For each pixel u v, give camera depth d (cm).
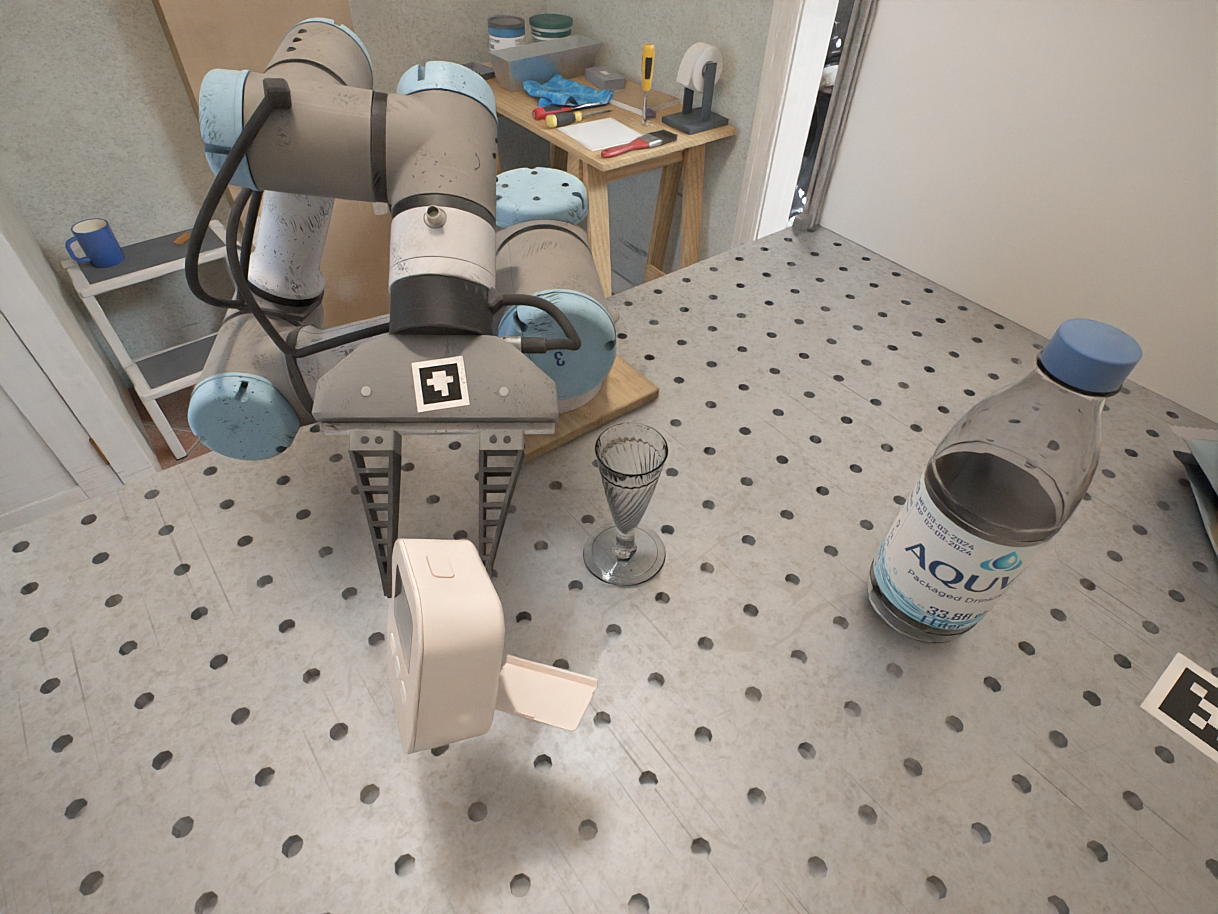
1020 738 47.7
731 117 179.6
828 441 68.7
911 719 48.4
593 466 65.1
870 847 42.5
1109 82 67.7
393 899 39.7
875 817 44.1
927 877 41.5
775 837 42.7
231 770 44.5
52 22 153.6
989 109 77.3
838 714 48.5
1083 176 72.8
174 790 43.5
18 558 55.6
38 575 54.5
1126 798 46.0
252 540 58.5
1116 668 51.8
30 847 41.0
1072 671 51.5
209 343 189.7
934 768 46.0
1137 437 70.6
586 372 51.0
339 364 38.4
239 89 36.7
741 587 55.9
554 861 41.4
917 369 77.7
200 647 50.6
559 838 42.3
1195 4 60.6
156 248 180.4
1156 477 66.5
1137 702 49.9
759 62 165.8
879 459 67.0
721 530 60.0
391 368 38.4
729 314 84.4
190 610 52.7
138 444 160.7
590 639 52.1
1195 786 45.7
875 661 51.5
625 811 43.5
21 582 54.0
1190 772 46.4
